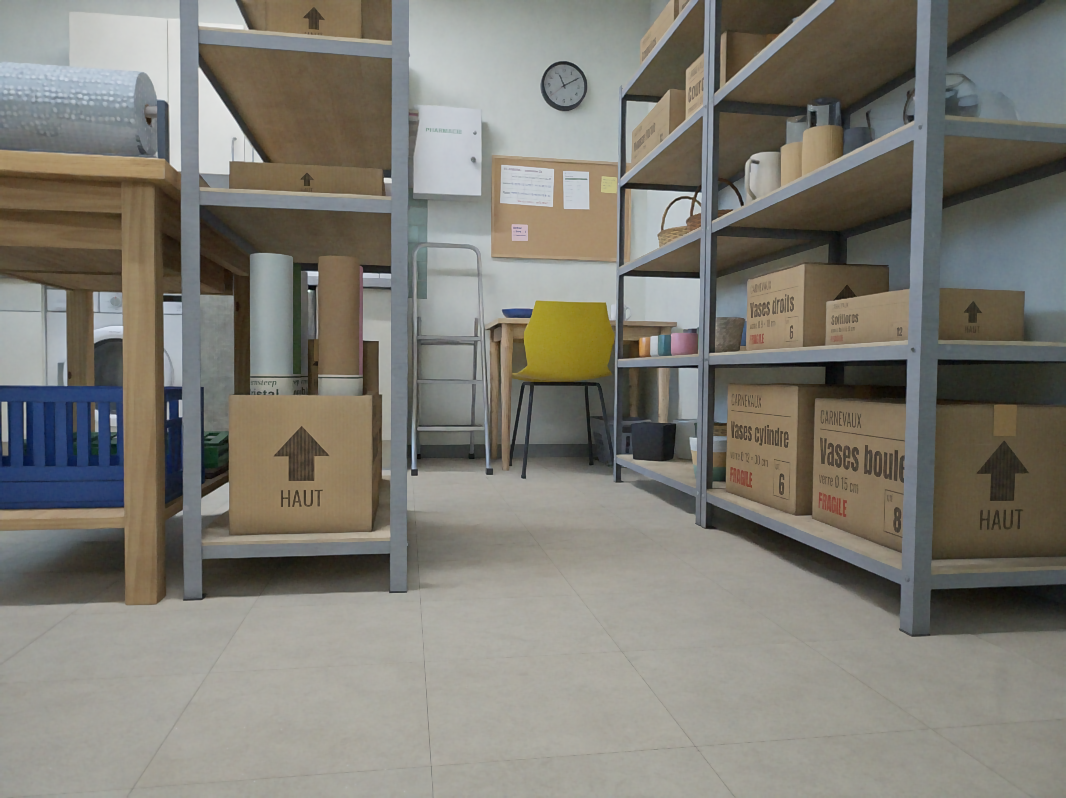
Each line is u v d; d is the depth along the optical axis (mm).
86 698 1084
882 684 1162
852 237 2347
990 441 1468
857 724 1027
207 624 1406
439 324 4186
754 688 1142
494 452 4185
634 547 2071
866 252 2275
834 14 1758
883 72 2088
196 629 1378
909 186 1825
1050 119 1627
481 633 1372
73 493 1584
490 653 1274
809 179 1739
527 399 4284
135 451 1503
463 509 2624
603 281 4330
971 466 1465
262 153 2338
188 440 1538
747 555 1992
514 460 4132
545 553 1992
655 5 4219
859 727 1018
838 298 1934
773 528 1903
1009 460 1475
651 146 2961
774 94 2259
